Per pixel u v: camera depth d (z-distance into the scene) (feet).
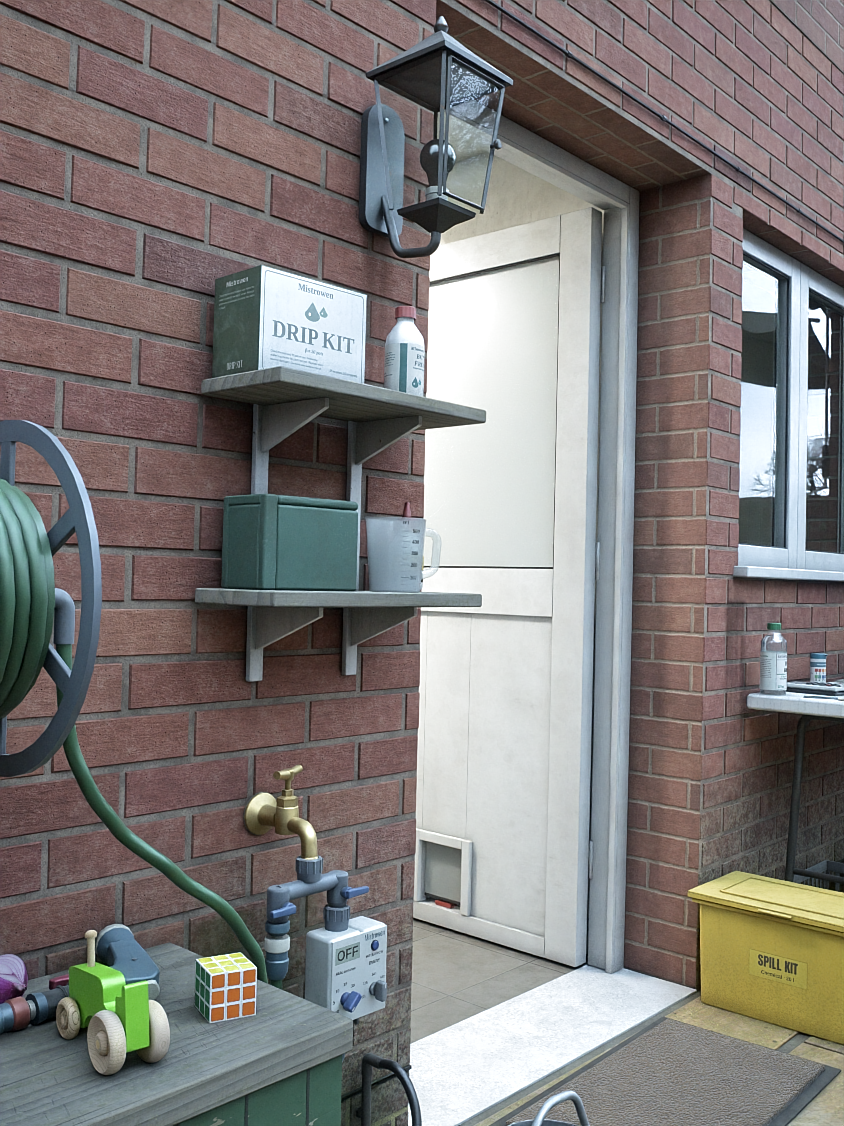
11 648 3.272
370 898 5.960
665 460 9.193
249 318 4.879
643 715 9.250
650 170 8.971
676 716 9.038
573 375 9.431
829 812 10.938
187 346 5.051
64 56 4.556
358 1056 5.893
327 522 5.089
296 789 5.563
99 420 4.697
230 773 5.237
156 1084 3.531
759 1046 7.601
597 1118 6.517
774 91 9.926
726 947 8.383
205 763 5.125
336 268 5.751
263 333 4.843
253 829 5.309
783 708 9.070
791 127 10.216
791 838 9.409
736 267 9.343
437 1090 6.953
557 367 9.574
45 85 4.501
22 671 3.335
